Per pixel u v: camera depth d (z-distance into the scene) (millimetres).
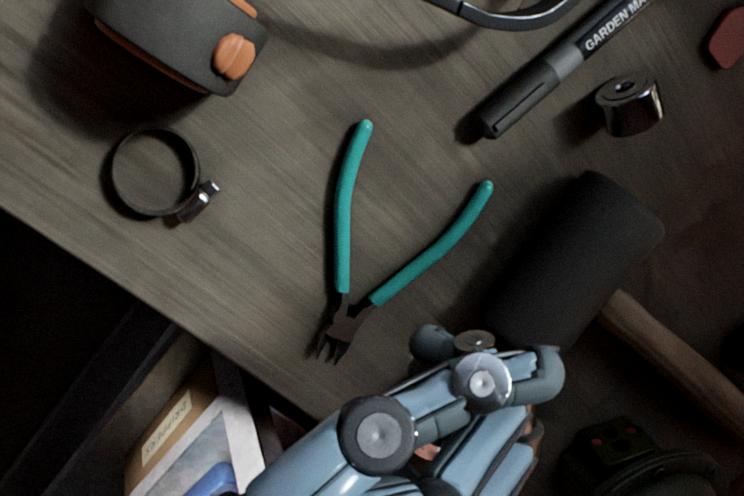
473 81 306
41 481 1390
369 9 280
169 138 307
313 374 405
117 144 305
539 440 236
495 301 359
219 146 313
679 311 411
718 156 344
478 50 297
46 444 1334
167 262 348
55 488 1083
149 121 301
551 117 322
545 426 459
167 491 797
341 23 283
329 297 374
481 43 295
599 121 325
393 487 195
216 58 230
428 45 293
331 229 349
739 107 326
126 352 1233
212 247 346
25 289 1225
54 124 295
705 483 409
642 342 381
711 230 374
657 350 387
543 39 296
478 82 307
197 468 781
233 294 365
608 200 310
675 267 389
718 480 418
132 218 330
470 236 361
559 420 457
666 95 319
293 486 194
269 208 337
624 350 426
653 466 399
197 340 953
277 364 397
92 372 1248
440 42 293
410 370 286
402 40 291
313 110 308
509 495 230
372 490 195
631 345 388
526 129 325
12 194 312
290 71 294
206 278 357
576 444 475
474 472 200
